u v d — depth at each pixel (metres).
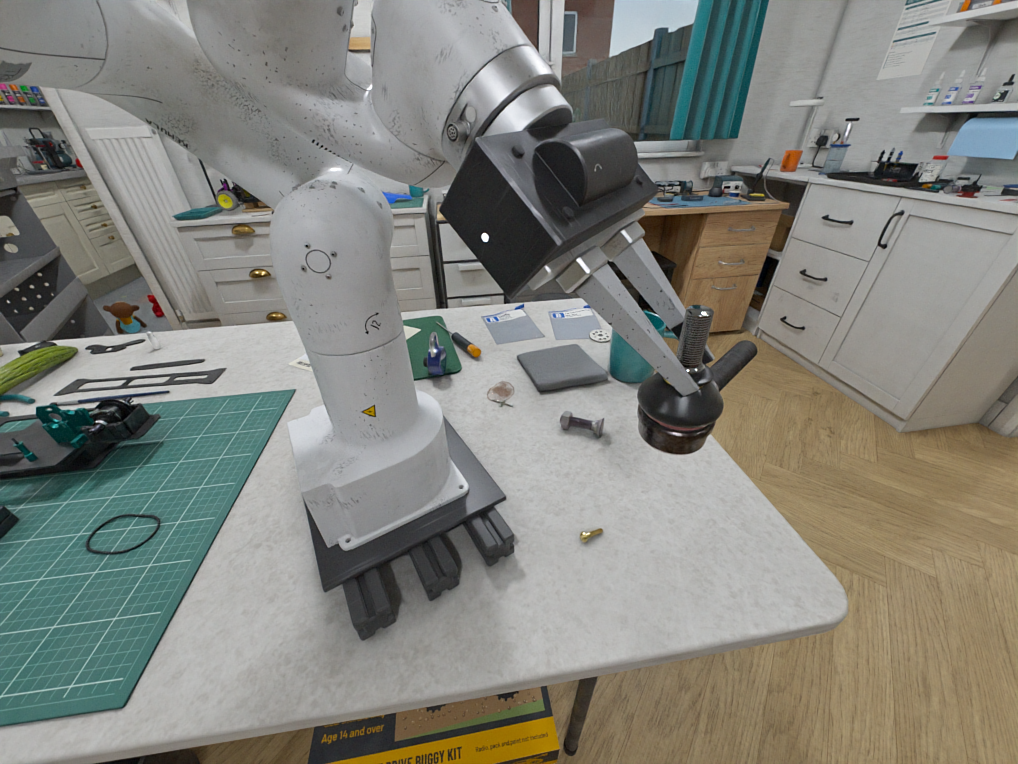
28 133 3.118
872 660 0.909
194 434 0.533
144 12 0.253
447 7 0.190
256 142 0.306
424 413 0.377
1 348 0.781
